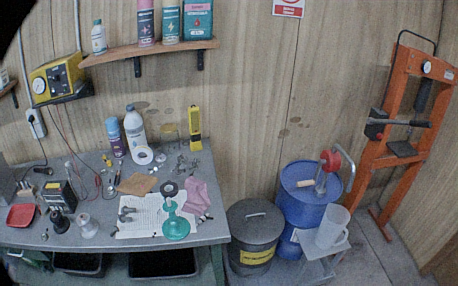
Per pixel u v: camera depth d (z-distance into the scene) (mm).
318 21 965
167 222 797
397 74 924
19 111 791
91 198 849
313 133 1394
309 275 1559
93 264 1250
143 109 1050
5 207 692
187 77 1014
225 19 885
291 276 1554
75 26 676
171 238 748
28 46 625
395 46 884
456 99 1110
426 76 910
